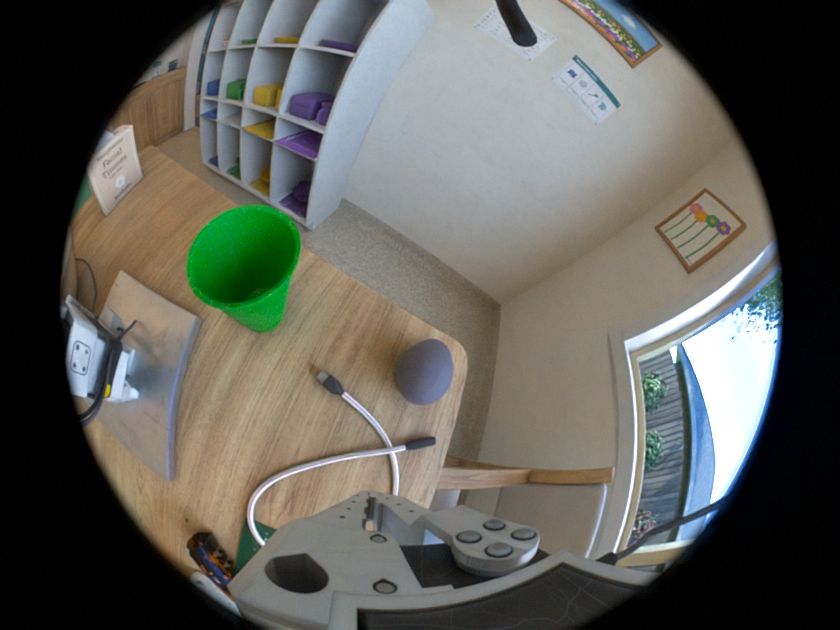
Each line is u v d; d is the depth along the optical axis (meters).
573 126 0.500
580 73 0.276
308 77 0.411
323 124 0.553
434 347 0.202
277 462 0.119
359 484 0.147
